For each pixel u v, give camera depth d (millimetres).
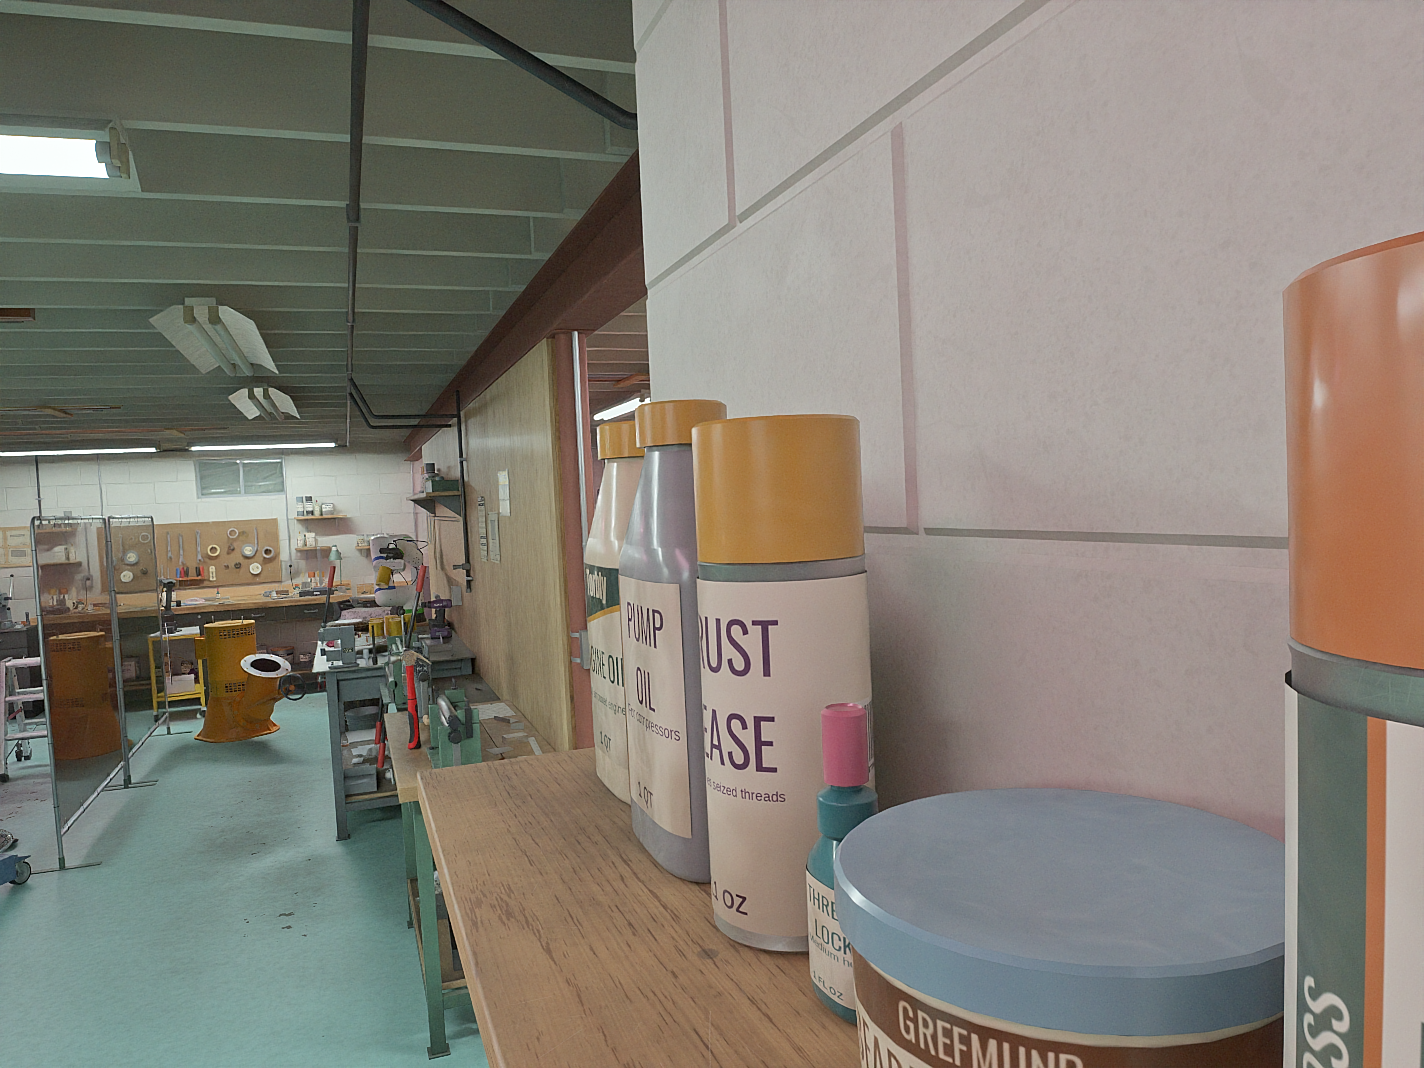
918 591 452
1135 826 251
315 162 2095
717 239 667
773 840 346
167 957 3538
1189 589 304
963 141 398
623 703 525
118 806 5476
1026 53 358
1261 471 277
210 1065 2815
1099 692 345
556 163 2287
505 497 3710
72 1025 3059
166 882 4287
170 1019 3087
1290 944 138
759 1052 287
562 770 606
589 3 1487
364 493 9484
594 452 10312
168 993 3262
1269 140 267
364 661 4912
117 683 5816
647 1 766
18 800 5660
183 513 8907
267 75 1690
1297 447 132
